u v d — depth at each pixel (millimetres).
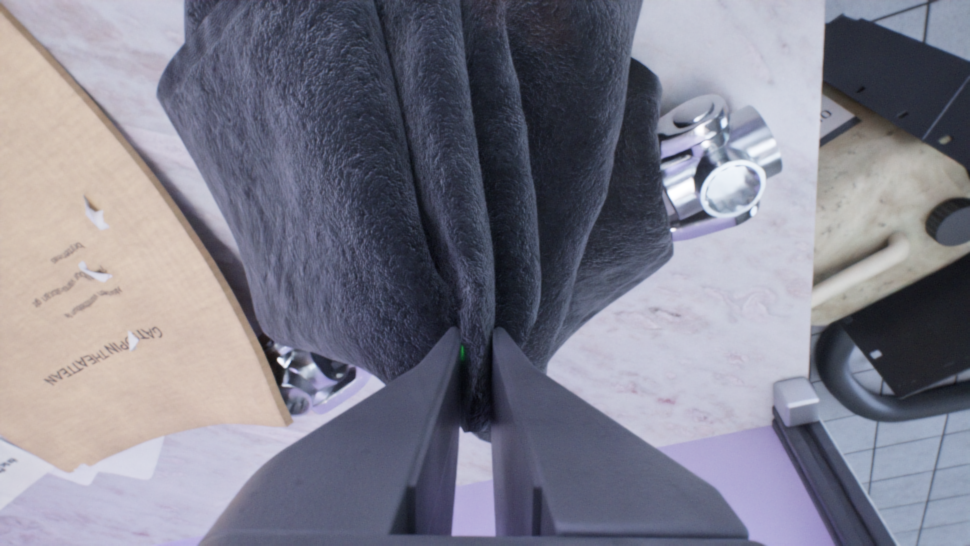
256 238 192
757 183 196
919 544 2138
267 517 58
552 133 185
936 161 718
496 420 112
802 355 303
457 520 355
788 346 299
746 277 271
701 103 199
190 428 312
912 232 772
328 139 139
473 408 121
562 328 269
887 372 827
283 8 145
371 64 140
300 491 63
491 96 153
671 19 201
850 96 798
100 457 344
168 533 408
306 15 142
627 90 195
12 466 357
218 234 254
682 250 261
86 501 383
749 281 272
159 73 211
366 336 145
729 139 198
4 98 212
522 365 106
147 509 389
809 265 267
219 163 190
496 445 112
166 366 284
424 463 72
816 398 299
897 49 788
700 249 261
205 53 171
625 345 298
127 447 338
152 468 359
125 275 254
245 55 157
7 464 355
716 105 195
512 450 86
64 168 227
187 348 270
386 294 136
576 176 188
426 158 140
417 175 147
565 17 159
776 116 223
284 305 184
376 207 134
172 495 379
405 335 137
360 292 143
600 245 218
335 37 140
